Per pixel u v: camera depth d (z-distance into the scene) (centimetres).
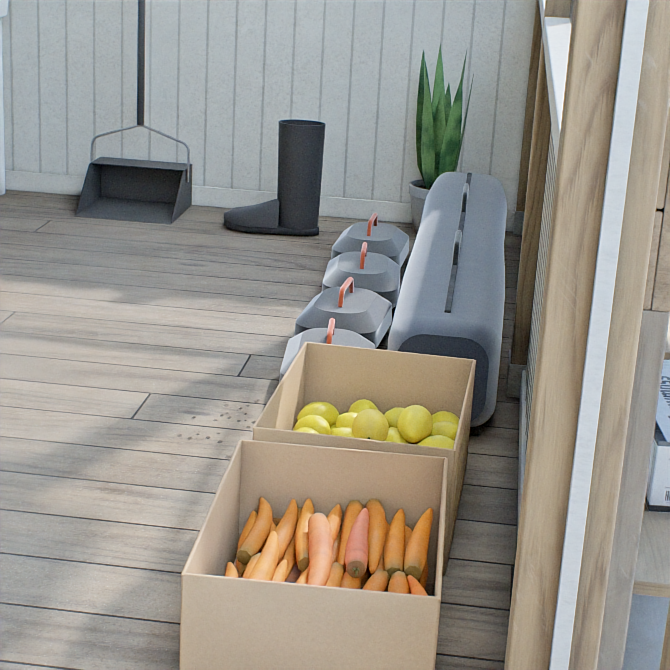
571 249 127.5
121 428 252.8
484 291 273.9
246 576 174.7
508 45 398.2
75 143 424.1
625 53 120.1
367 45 403.4
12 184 429.9
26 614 188.6
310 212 392.5
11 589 194.9
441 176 383.2
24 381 272.9
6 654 178.9
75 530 213.2
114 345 296.3
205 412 262.5
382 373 240.8
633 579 157.0
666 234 144.5
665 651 34.8
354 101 408.9
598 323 127.7
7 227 386.4
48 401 263.5
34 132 424.7
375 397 242.4
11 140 426.5
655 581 161.4
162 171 421.5
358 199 417.1
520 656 141.0
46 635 183.8
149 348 295.7
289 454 198.2
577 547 134.9
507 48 398.5
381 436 223.8
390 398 242.0
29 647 180.8
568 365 130.9
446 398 240.2
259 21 405.4
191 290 338.1
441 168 397.6
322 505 200.1
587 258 127.5
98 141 422.9
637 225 126.0
